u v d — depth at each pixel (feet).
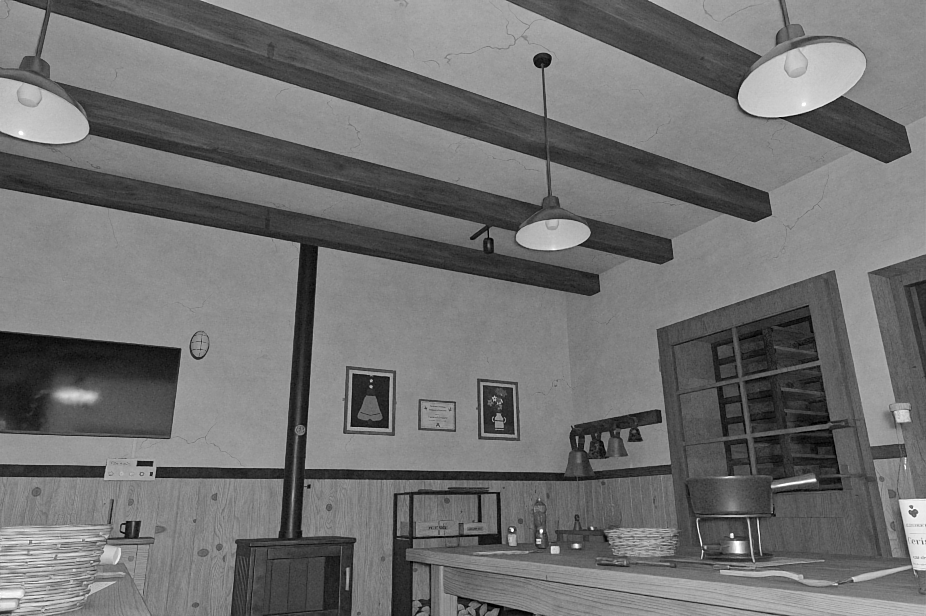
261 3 8.548
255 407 14.492
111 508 12.102
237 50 8.610
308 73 9.085
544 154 11.273
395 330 16.767
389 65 9.725
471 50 9.492
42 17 8.722
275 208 14.271
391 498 15.484
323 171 11.895
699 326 14.919
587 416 18.317
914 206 11.278
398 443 15.956
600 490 17.426
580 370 18.874
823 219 12.756
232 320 14.764
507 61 9.739
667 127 11.509
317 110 10.847
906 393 11.382
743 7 8.761
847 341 11.963
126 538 11.887
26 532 3.168
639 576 4.737
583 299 19.198
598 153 11.541
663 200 14.257
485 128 10.472
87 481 12.543
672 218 15.158
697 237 15.585
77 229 13.674
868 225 11.949
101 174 12.649
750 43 9.448
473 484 16.674
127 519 12.700
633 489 16.346
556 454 18.227
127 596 3.940
